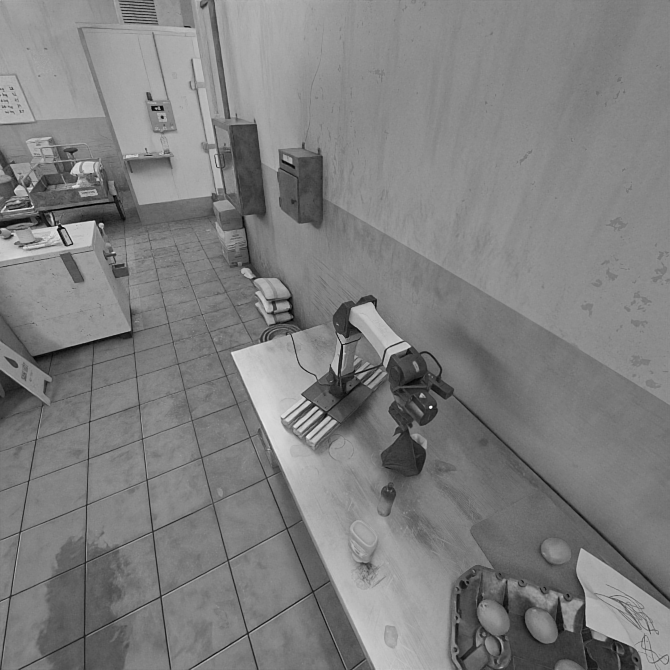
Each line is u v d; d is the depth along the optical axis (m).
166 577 1.408
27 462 1.802
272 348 1.450
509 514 0.907
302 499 0.932
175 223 4.828
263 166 2.474
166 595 1.356
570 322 0.804
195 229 4.652
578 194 0.705
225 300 3.195
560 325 0.829
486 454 1.061
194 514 1.625
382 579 0.783
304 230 2.133
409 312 1.389
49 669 1.150
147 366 2.446
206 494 1.707
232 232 3.510
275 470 1.827
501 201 0.873
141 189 4.471
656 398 0.684
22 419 2.029
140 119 4.034
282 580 1.417
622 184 0.630
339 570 0.796
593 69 0.613
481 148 0.877
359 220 1.520
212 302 3.161
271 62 1.838
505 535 0.863
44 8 4.417
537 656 0.666
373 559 0.817
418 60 0.966
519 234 0.856
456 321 1.158
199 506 1.657
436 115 0.972
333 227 1.767
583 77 0.631
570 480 0.929
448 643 0.689
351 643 1.255
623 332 0.706
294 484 0.966
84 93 5.152
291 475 0.988
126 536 1.530
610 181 0.647
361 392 1.199
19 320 2.202
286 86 1.764
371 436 1.106
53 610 1.291
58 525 1.552
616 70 0.583
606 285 0.710
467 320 1.110
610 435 0.793
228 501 1.683
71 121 5.264
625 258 0.663
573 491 0.930
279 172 1.825
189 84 4.077
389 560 0.815
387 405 1.213
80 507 1.625
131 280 3.460
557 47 0.653
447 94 0.917
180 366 2.456
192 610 1.320
